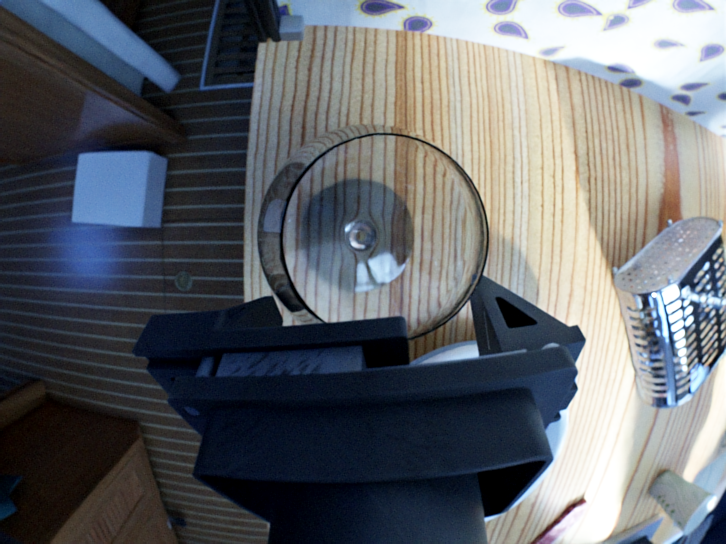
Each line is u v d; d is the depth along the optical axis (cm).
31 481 54.1
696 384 24.1
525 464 7.3
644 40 18.7
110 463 76.2
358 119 26.4
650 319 31.5
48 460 66.0
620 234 29.8
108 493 68.7
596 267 29.9
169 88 77.6
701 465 37.9
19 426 74.9
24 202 89.8
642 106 28.6
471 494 6.7
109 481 71.0
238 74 95.7
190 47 91.1
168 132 84.5
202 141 95.8
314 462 6.4
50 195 91.2
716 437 37.4
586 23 19.5
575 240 29.3
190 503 109.3
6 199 88.2
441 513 5.8
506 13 21.1
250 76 94.8
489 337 12.0
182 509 109.4
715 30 12.7
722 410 36.5
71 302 96.6
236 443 6.9
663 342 24.1
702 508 27.2
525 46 25.6
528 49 26.1
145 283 99.0
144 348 9.1
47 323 96.1
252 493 8.9
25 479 53.5
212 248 100.0
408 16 23.5
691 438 35.9
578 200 28.9
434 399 7.3
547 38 23.4
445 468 5.9
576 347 10.3
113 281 97.7
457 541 5.4
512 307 12.2
